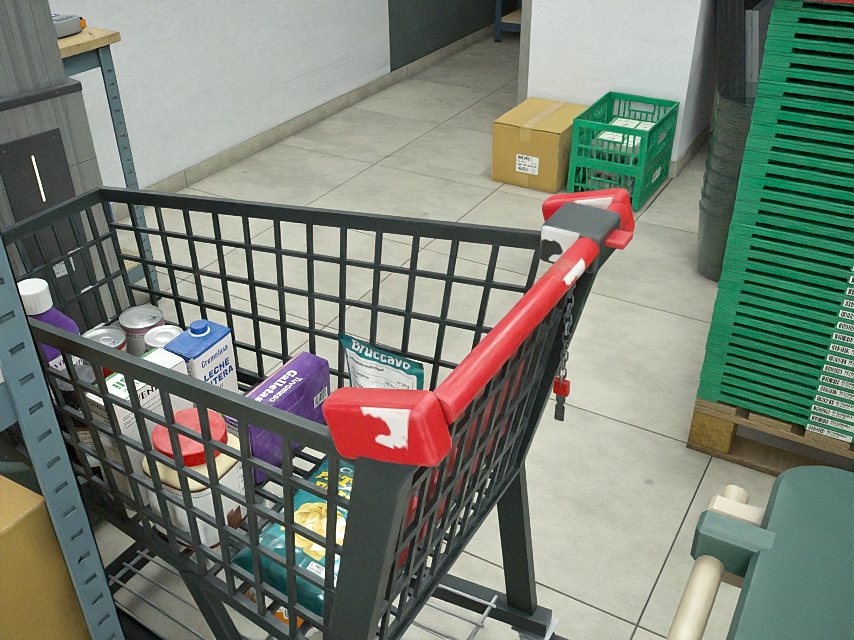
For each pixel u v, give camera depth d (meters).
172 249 3.109
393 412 0.712
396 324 2.656
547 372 1.247
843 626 0.644
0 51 1.456
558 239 0.994
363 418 0.733
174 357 1.245
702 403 2.061
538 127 3.413
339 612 0.926
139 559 1.610
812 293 1.795
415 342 2.569
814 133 1.648
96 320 1.765
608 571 1.813
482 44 5.516
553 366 1.237
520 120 3.486
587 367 2.448
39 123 1.534
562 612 1.725
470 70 5.015
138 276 2.702
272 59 3.864
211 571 1.170
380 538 0.809
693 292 2.800
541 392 1.268
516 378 1.100
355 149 3.945
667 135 3.424
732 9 3.237
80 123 1.593
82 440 1.271
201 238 1.442
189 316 2.712
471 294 2.807
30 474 1.740
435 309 2.729
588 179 3.415
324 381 1.393
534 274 1.183
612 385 2.373
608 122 3.623
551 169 3.441
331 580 0.940
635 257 3.012
